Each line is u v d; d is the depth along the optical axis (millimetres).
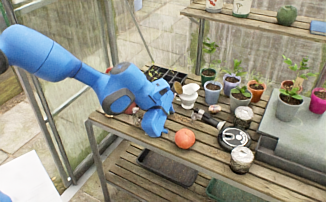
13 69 2601
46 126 1530
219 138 1141
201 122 1274
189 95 1267
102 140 2066
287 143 1058
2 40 670
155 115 938
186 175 1614
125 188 1552
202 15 1146
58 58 730
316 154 1015
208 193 1461
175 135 1122
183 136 1091
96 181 1928
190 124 1248
